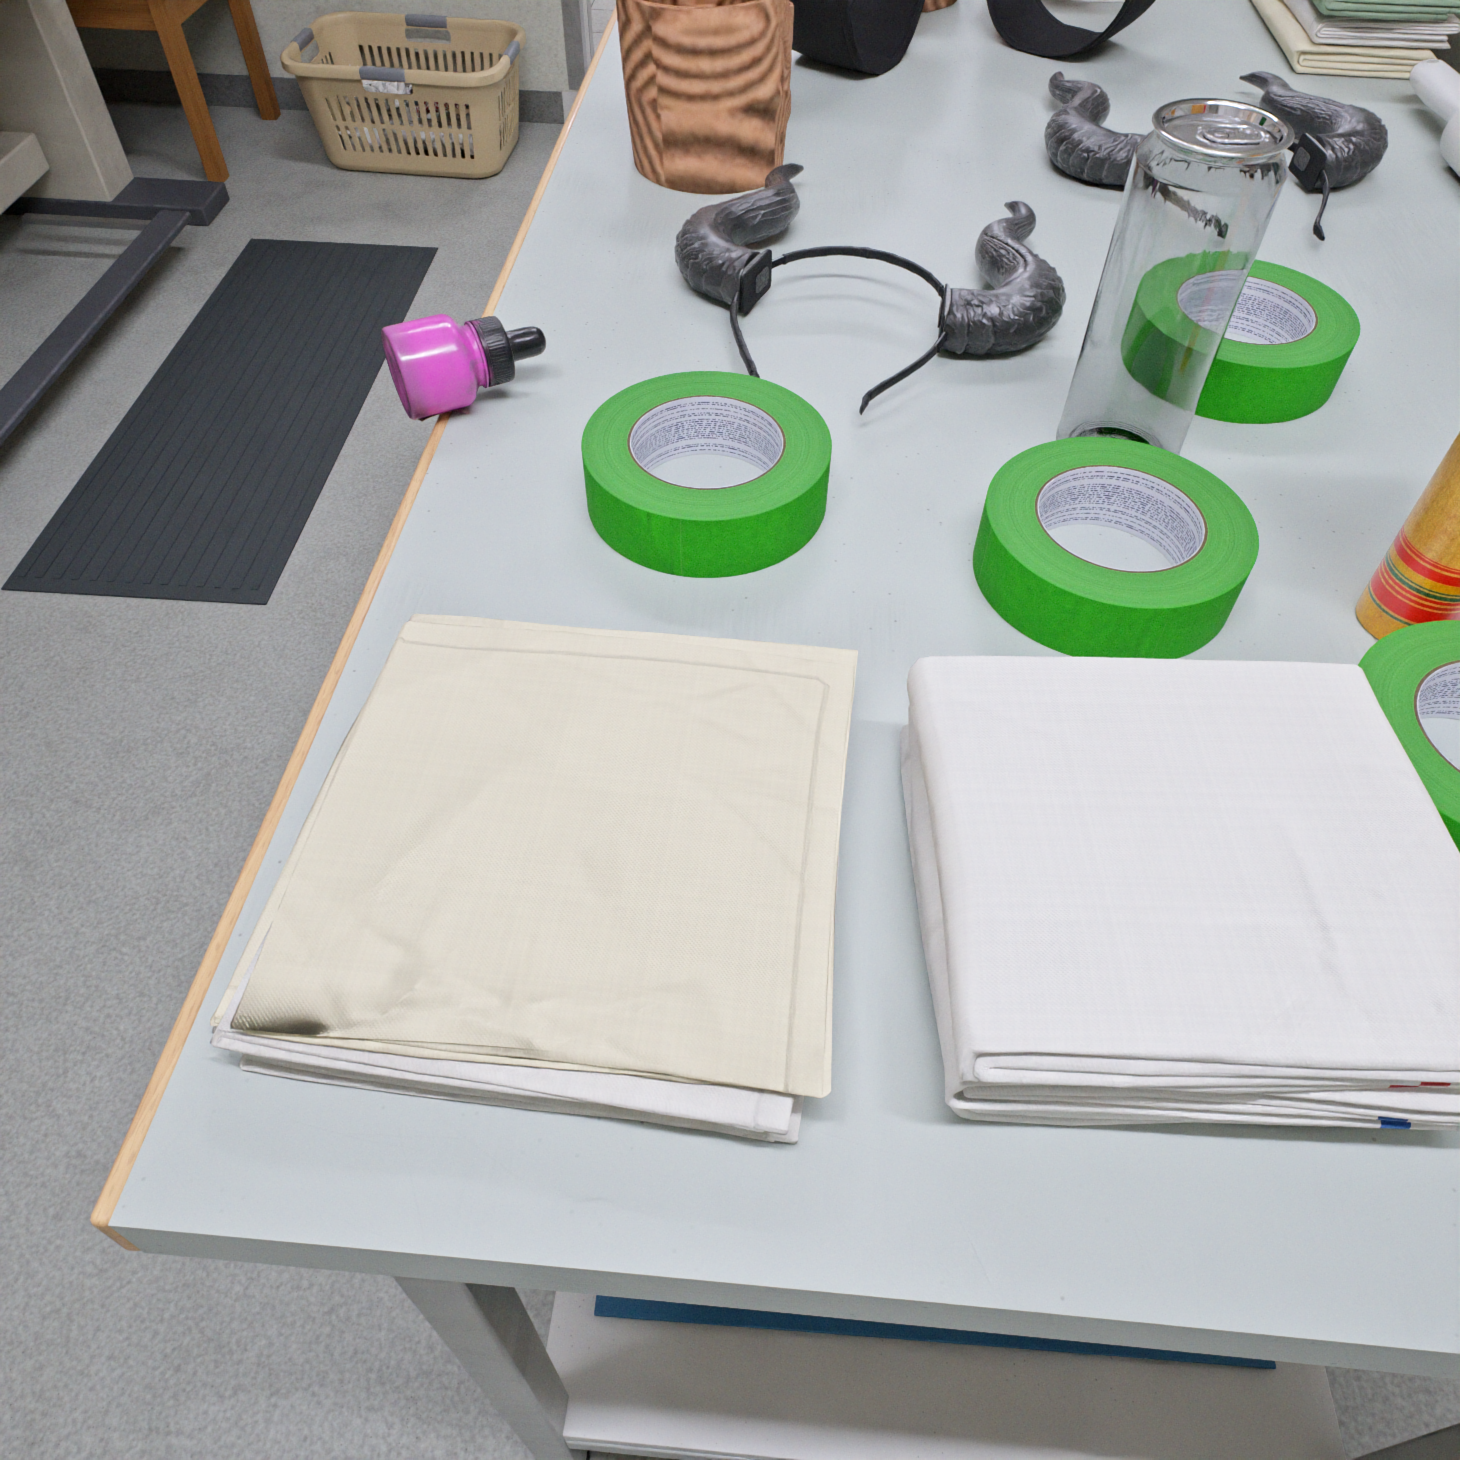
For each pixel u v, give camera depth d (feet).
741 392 1.936
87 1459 3.505
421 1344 3.721
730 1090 1.175
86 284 8.102
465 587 1.781
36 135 8.278
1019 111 3.021
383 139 9.062
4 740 5.360
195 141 8.933
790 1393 3.016
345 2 9.444
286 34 9.672
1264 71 3.025
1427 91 2.914
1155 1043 1.091
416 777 1.412
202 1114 1.230
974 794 1.283
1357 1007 1.117
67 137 8.269
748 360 2.122
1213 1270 1.141
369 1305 3.794
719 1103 1.166
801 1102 1.229
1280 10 3.345
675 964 1.249
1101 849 1.236
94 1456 3.510
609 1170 1.196
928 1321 1.176
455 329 1.981
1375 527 1.908
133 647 5.769
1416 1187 1.197
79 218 8.118
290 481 6.641
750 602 1.768
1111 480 1.831
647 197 2.666
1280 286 2.196
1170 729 1.350
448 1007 1.213
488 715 1.481
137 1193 1.175
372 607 1.749
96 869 4.899
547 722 1.474
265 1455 3.516
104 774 5.236
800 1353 3.078
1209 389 2.069
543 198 2.655
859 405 2.122
